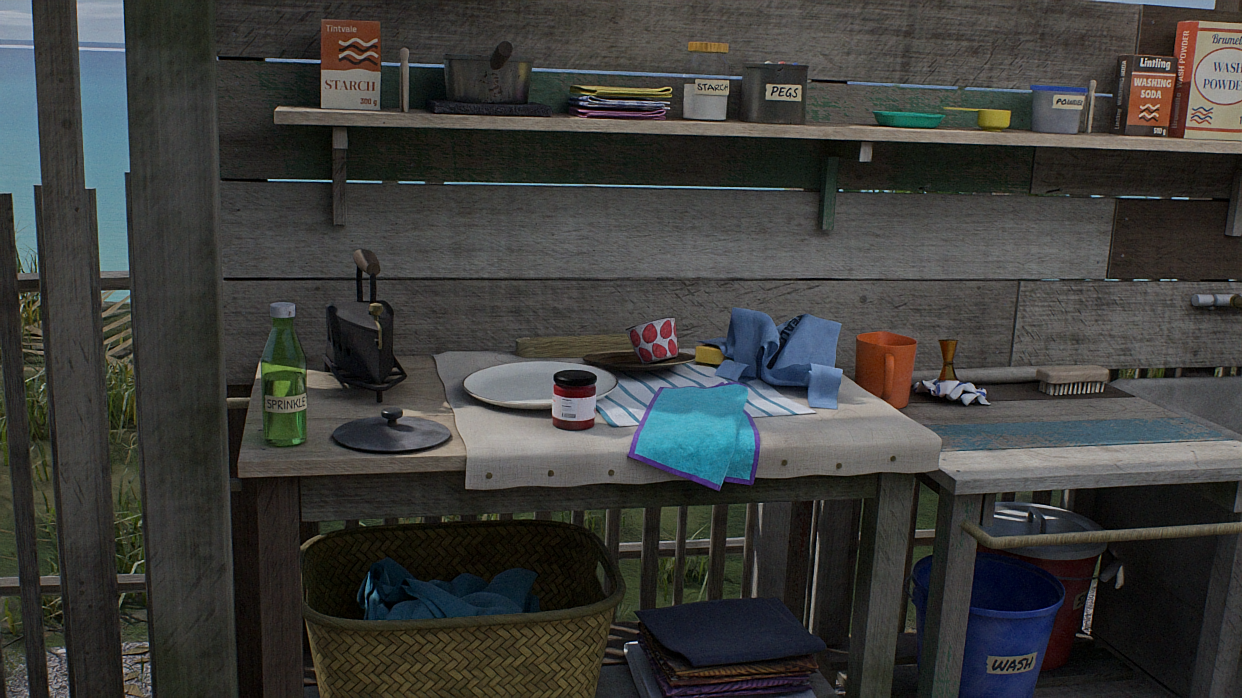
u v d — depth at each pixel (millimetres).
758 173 2378
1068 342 2624
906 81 2403
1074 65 2477
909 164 2445
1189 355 2704
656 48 2276
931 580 2061
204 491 1258
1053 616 2181
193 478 1252
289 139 2165
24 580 2373
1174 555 2403
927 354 2553
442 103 2032
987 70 2436
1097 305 2619
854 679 2035
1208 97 2444
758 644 2146
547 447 1772
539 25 2218
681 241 2374
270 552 1731
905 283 2503
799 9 2320
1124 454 2113
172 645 1287
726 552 2729
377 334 1938
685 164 2340
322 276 2234
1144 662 2516
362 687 1918
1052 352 2621
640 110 2232
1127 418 2344
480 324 2322
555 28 2226
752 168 2373
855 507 2756
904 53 2388
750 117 2215
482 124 2047
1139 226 2598
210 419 1242
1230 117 2467
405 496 1766
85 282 2148
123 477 3737
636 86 2284
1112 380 2834
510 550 2305
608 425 1867
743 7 2295
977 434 2194
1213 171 2609
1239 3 2554
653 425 1867
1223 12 2527
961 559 2013
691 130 2130
